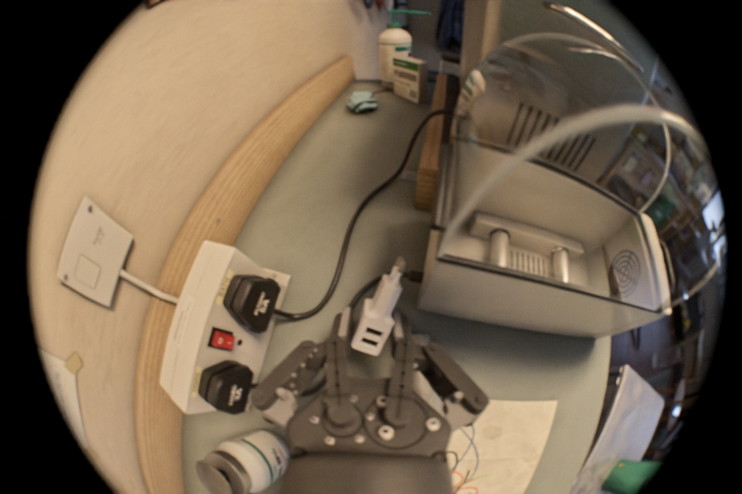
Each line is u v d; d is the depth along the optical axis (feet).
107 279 0.314
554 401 0.541
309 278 0.847
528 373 0.616
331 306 0.794
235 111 0.747
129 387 0.356
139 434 0.281
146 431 0.328
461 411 0.315
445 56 1.108
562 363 0.602
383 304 0.500
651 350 2.166
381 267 0.842
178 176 0.589
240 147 0.840
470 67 0.550
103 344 0.275
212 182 0.753
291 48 0.851
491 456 0.497
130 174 0.359
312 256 0.887
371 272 0.837
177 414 0.556
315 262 0.874
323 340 0.743
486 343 0.688
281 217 0.991
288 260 0.889
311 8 0.738
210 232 0.788
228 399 0.417
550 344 0.645
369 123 1.270
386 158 1.098
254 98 0.820
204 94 0.532
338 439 0.253
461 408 0.321
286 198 1.041
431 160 0.732
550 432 0.486
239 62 0.599
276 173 1.139
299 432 0.255
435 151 0.753
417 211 0.937
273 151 1.058
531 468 0.427
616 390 0.617
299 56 0.956
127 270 0.424
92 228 0.230
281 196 1.051
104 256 0.297
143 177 0.423
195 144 0.614
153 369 0.483
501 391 0.607
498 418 0.562
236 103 0.728
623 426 0.429
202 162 0.688
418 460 0.177
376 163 1.086
